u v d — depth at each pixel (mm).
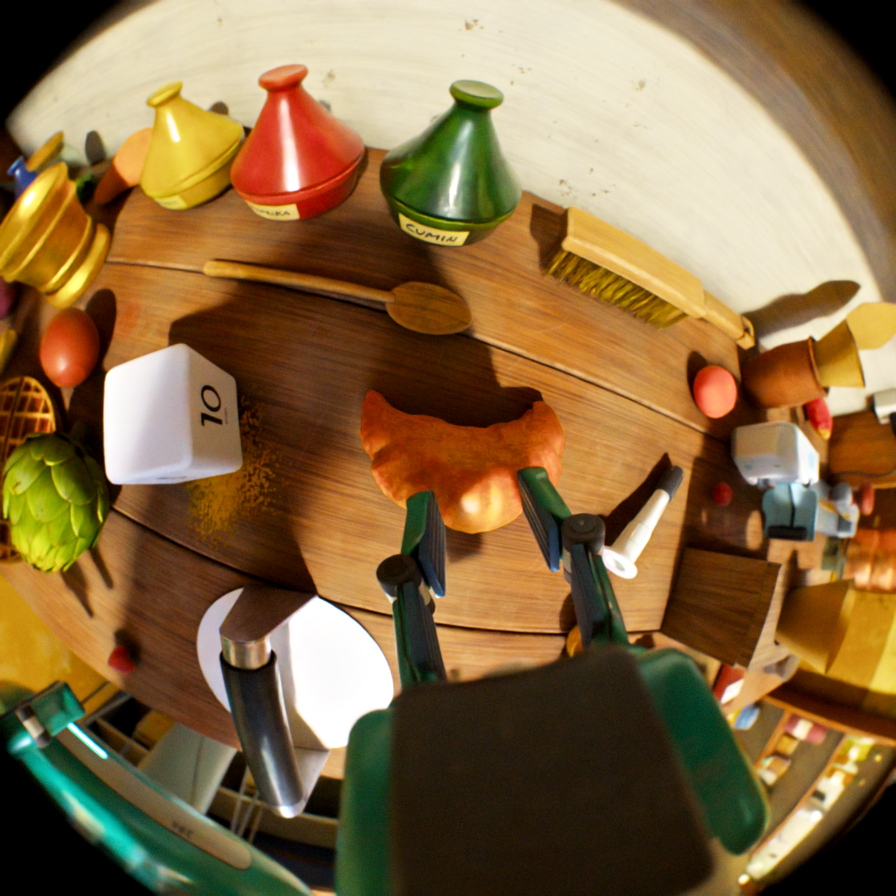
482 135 139
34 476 71
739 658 143
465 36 110
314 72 139
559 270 246
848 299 171
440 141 142
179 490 166
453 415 216
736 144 122
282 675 162
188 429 118
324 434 195
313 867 277
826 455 381
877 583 328
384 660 181
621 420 247
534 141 201
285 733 103
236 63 106
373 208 224
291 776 93
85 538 104
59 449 92
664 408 261
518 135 198
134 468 106
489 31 104
